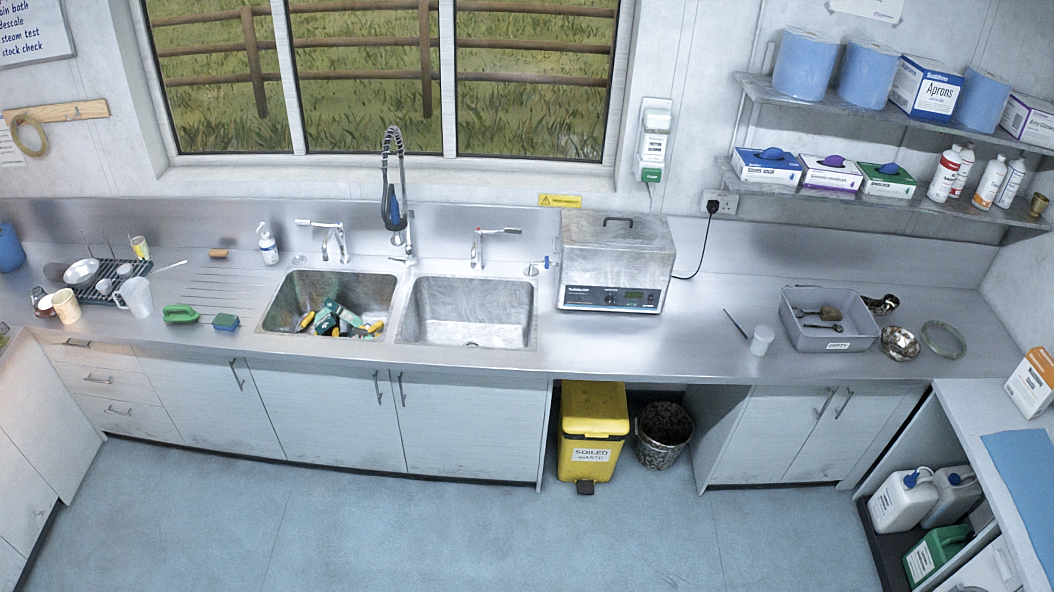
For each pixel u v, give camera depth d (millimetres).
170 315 2100
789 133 2053
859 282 2462
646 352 2098
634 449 2825
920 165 2081
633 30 1950
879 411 2198
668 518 2523
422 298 2457
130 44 1972
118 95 2031
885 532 2339
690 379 2022
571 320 2218
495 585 2267
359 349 2063
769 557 2350
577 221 2163
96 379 2308
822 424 2254
